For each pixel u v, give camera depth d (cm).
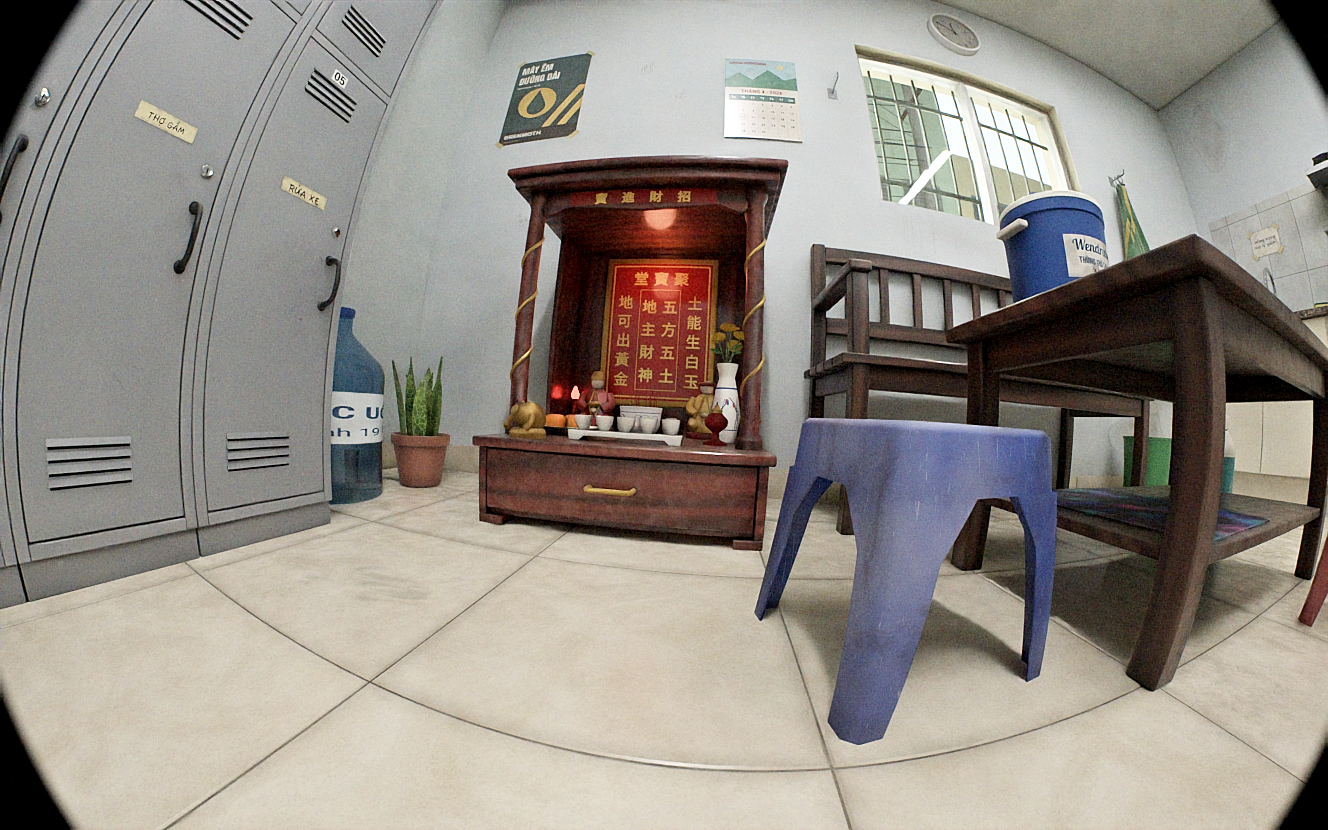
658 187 87.9
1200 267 15.6
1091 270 38.8
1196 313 17.5
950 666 32.8
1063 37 99.6
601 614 47.1
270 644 24.5
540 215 90.4
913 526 26.0
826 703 30.0
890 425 29.4
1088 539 67.2
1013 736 20.4
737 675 35.4
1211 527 16.3
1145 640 20.1
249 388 43.2
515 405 83.0
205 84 20.3
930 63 123.0
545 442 78.3
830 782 20.6
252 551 41.2
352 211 60.0
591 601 50.5
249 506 43.0
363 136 56.4
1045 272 44.3
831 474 37.2
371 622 34.9
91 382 15.8
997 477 27.5
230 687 16.8
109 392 18.7
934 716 25.7
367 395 81.8
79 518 13.3
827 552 74.8
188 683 14.1
